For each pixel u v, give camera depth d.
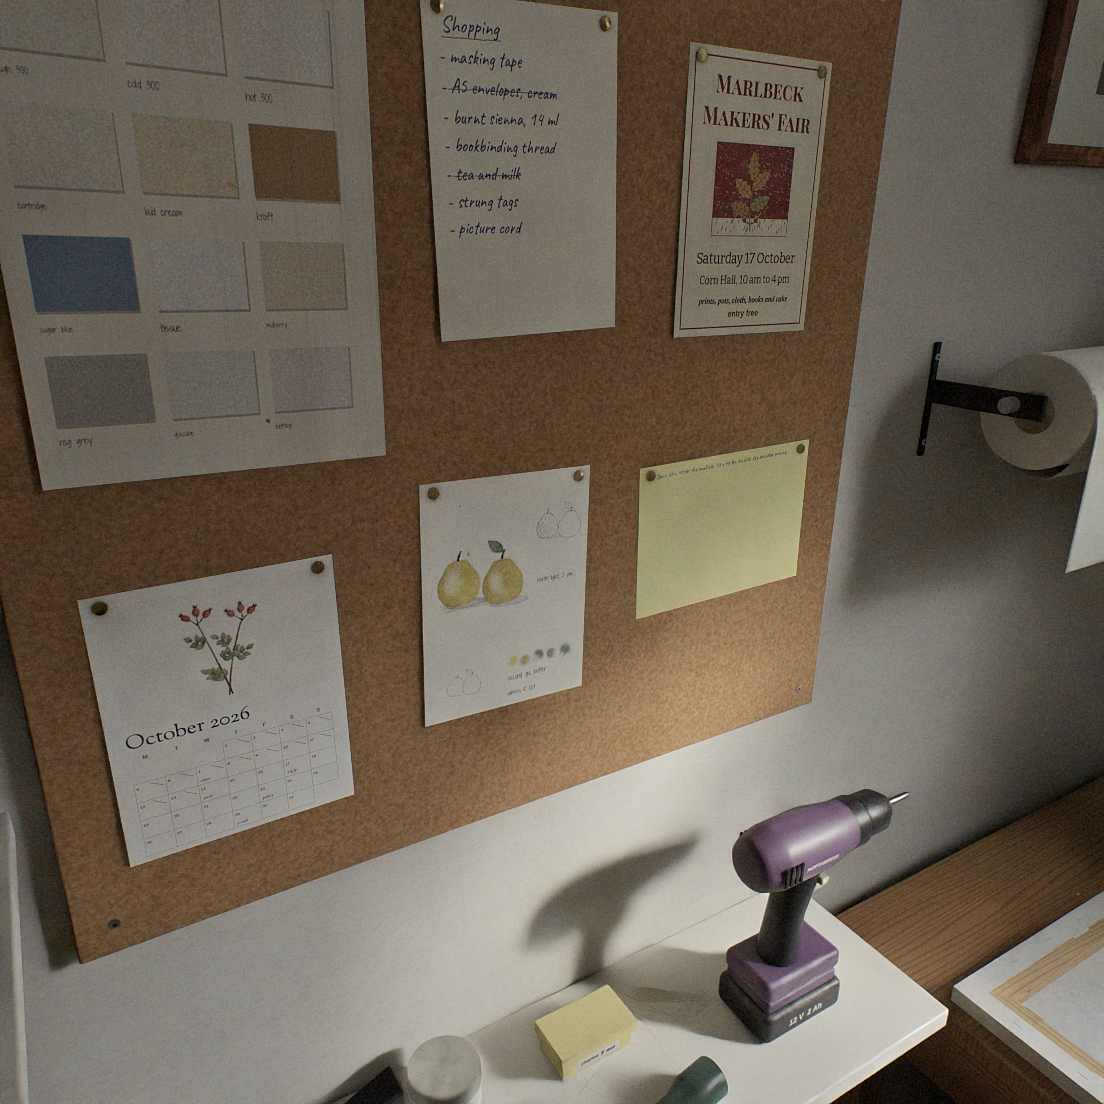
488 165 0.597
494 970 0.855
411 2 0.543
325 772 0.672
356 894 0.742
